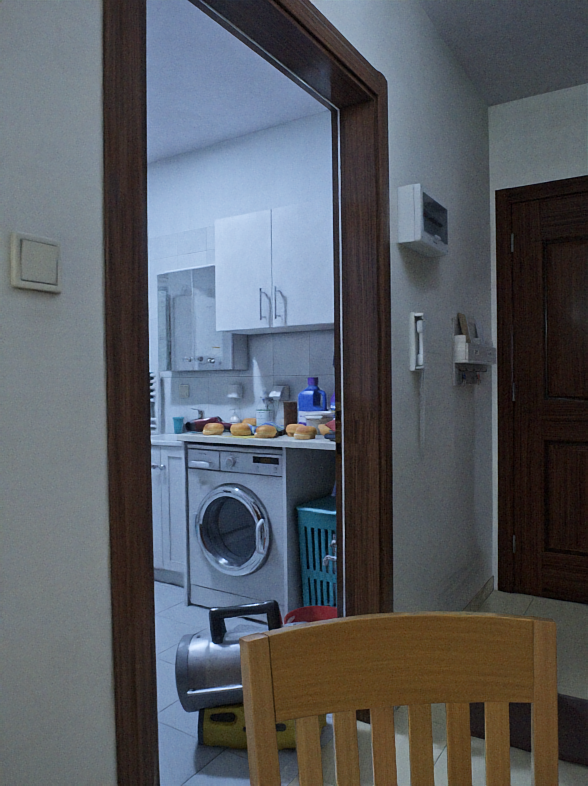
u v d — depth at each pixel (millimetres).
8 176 836
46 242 880
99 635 972
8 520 837
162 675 2310
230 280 3195
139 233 1031
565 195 2971
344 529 1993
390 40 2022
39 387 881
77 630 935
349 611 1992
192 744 1858
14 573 844
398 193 2054
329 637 727
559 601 3016
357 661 730
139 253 1031
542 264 3027
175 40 2507
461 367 2669
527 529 3093
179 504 3273
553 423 3013
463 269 2743
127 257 1009
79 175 940
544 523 3052
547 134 3008
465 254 2772
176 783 1671
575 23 2398
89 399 958
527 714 1982
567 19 2371
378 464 1923
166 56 2633
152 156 3821
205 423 3048
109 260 983
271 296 3053
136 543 1025
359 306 1947
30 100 864
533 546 3078
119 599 998
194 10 2301
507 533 3153
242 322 3158
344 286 1975
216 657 1830
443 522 2490
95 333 969
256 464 2786
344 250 1972
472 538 2869
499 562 3184
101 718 973
